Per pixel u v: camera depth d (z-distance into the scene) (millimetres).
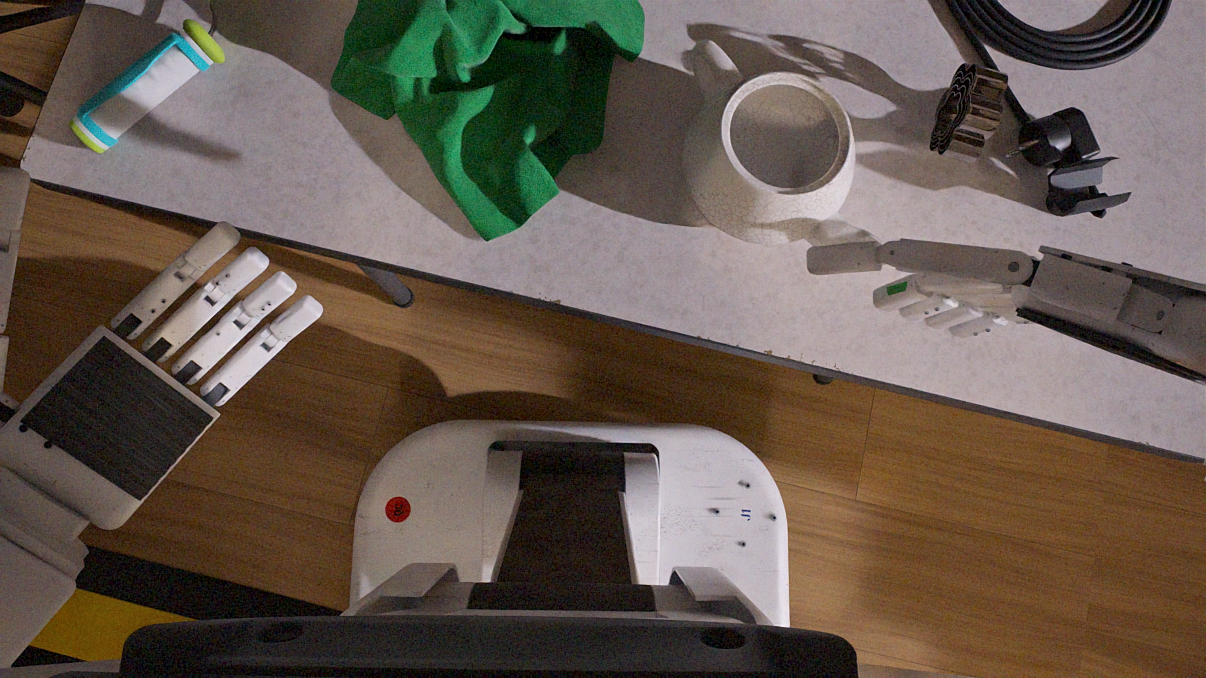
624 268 631
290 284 455
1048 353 628
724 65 584
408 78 624
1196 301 288
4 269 395
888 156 655
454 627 127
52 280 1366
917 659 1287
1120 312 288
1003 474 1346
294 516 1304
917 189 650
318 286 1376
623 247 635
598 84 657
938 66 671
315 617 141
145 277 1371
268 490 1311
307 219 632
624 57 655
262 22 663
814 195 563
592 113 651
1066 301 293
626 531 711
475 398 1347
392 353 1358
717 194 582
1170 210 653
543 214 638
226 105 648
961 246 313
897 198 648
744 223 587
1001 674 1286
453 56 609
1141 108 669
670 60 666
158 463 441
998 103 594
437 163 623
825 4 679
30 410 406
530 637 124
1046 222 648
